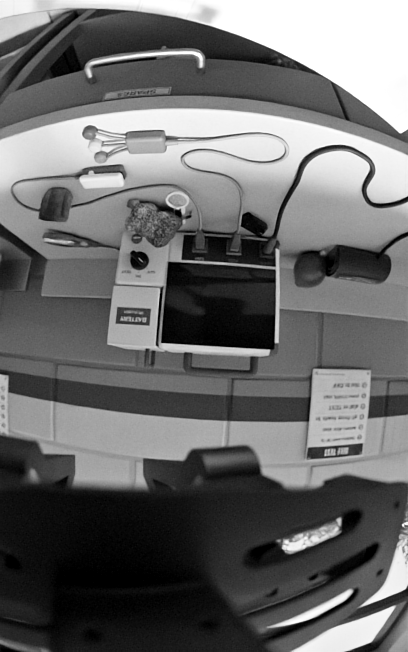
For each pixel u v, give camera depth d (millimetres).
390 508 53
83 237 545
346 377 667
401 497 55
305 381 670
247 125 244
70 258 669
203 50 473
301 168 297
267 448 649
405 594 653
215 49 468
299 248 553
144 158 307
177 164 321
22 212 414
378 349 684
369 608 657
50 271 666
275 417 659
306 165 290
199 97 228
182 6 101
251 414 659
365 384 665
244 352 485
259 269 498
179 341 480
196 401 660
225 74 255
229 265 500
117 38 405
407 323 696
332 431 649
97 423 648
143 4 95
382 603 658
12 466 58
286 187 352
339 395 661
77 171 322
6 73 321
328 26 103
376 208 357
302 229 470
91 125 236
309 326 687
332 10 84
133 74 254
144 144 262
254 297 491
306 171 310
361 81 152
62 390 657
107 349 672
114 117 230
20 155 263
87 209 431
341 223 426
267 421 657
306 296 668
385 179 284
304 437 653
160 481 112
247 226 439
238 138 266
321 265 536
